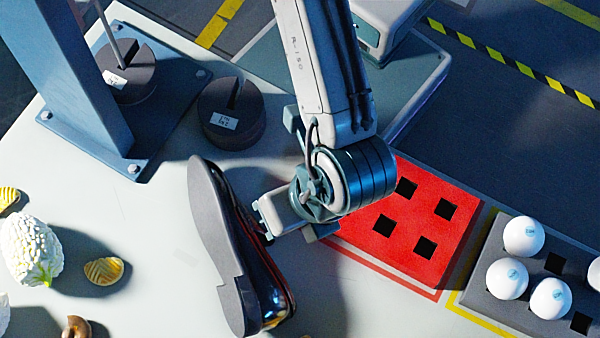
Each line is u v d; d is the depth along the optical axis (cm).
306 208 75.8
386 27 114.6
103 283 100.6
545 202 200.0
